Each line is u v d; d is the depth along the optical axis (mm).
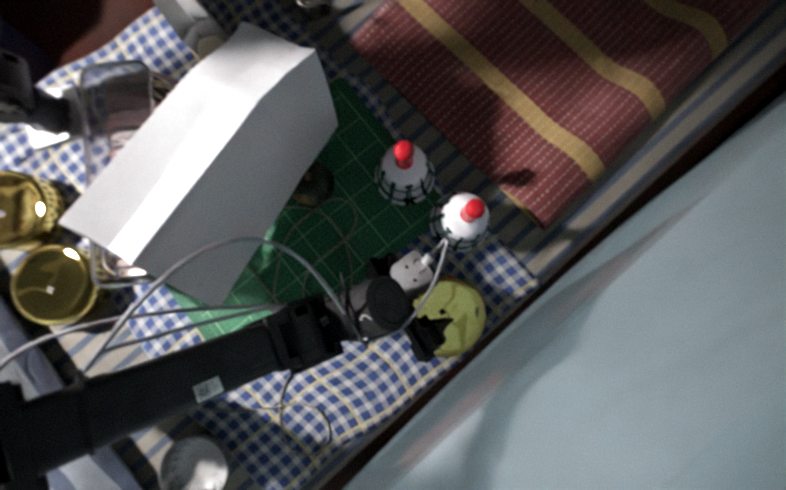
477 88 708
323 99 600
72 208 447
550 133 696
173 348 681
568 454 380
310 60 533
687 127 710
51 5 1266
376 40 713
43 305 640
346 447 671
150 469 668
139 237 447
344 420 672
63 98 693
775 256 398
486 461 483
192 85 506
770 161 593
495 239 694
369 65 718
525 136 701
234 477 667
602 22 717
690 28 689
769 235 435
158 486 666
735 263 438
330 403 675
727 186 633
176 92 502
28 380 614
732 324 361
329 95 607
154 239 441
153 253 447
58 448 290
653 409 346
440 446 627
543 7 719
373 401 675
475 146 701
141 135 482
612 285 648
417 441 725
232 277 575
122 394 322
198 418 673
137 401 327
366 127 706
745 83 716
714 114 713
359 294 449
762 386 286
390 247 691
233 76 514
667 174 780
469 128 703
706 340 369
